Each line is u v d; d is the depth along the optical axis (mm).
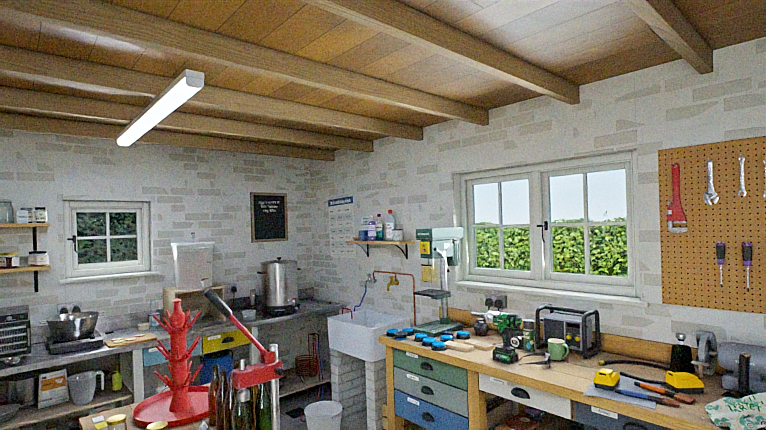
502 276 2886
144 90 1965
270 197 4199
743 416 1433
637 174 2156
